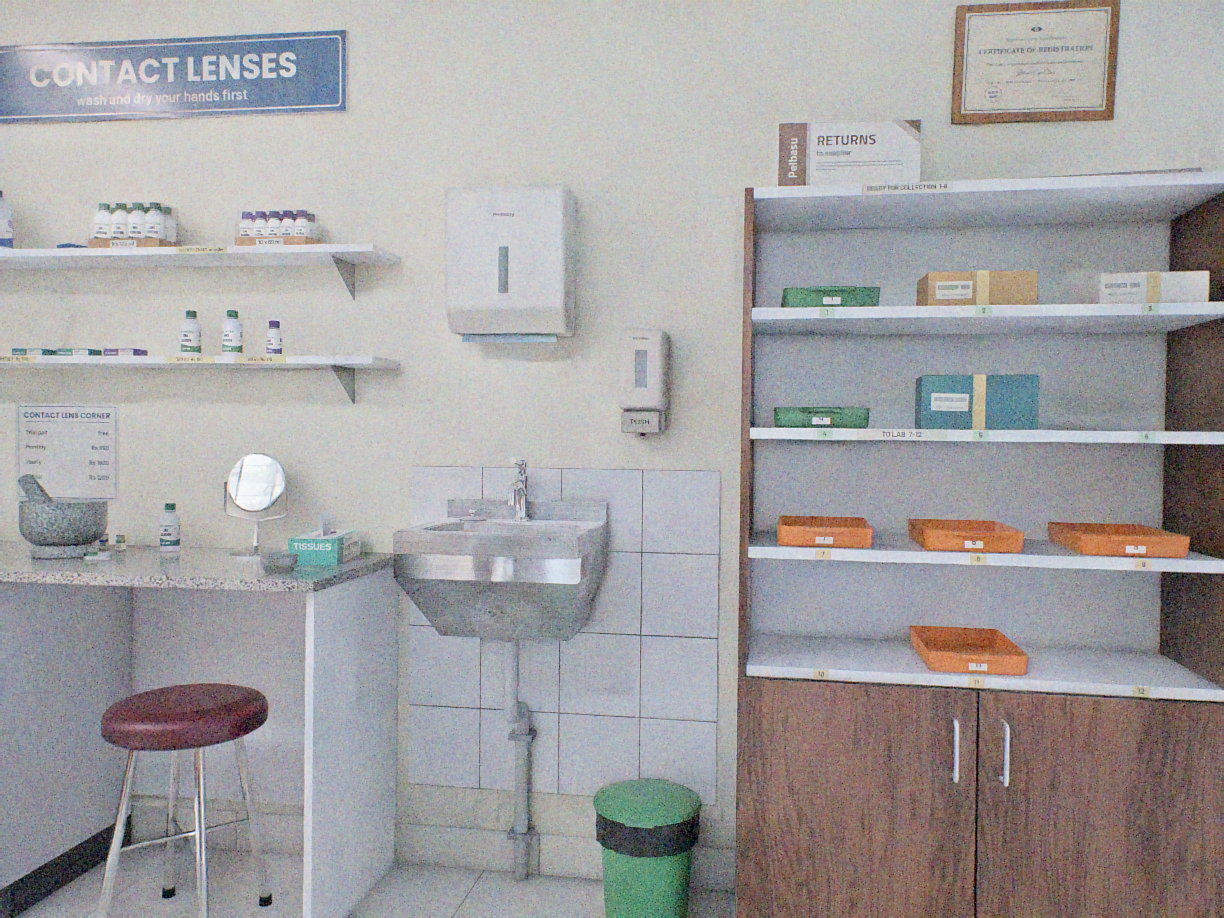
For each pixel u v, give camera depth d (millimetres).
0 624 2127
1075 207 2009
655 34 2324
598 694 2373
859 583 2246
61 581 2064
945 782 1898
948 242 2199
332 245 2281
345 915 2180
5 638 2141
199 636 2529
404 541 2065
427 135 2419
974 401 1938
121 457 2571
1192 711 1825
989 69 2192
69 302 2584
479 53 2393
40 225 2593
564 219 2241
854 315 1924
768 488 2275
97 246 2416
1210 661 1903
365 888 2284
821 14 2262
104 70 2540
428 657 2441
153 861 2468
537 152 2376
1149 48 2153
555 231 2239
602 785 2377
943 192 1894
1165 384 2134
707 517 2322
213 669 2524
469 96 2400
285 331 2490
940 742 1897
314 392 2481
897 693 1908
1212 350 1913
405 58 2424
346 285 2409
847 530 1937
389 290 2444
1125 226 2140
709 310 2317
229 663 2517
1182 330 2055
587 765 2382
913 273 2213
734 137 2300
